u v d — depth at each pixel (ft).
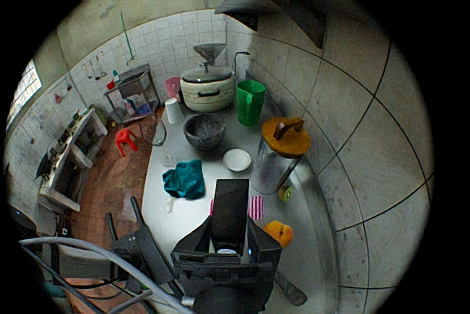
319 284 0.784
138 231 1.196
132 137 6.064
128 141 5.022
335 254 0.748
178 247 0.346
